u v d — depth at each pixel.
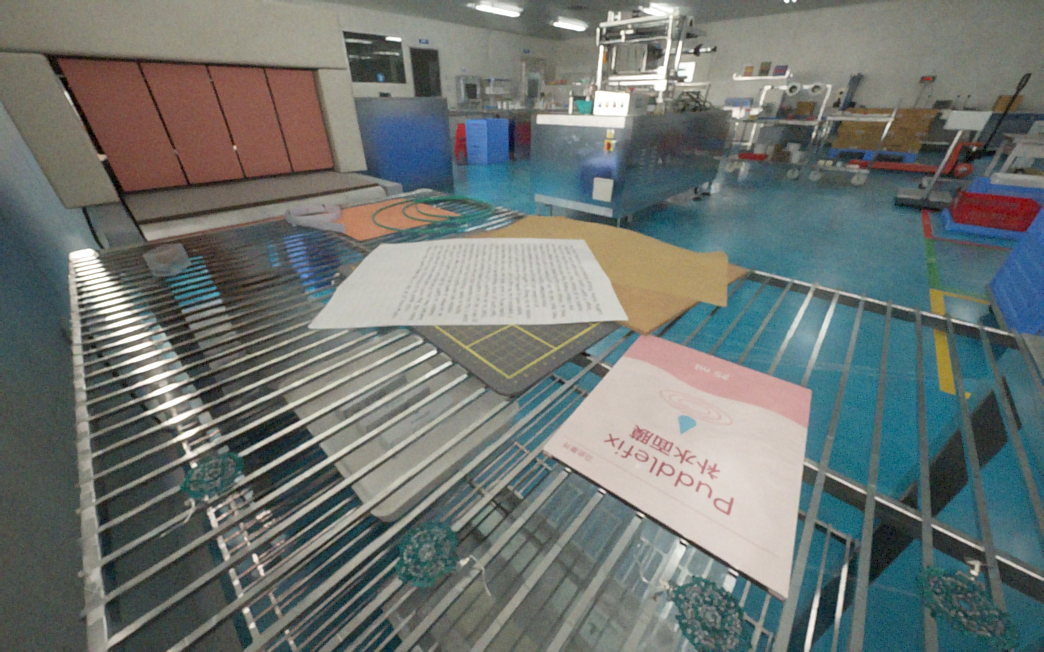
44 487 0.455
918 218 3.344
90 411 0.244
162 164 0.704
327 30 0.806
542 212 3.536
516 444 0.960
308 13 0.773
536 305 0.346
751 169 5.709
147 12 0.617
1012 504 0.981
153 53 0.637
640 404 0.235
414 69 14.036
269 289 0.388
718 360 0.274
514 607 0.144
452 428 0.624
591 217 3.383
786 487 0.184
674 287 0.374
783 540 0.162
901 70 7.873
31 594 0.346
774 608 0.781
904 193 3.821
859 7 7.953
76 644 0.370
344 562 0.859
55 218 1.485
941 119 7.746
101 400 0.245
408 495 0.480
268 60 0.751
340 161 0.917
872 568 0.442
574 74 12.066
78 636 0.378
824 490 0.203
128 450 0.855
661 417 0.225
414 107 1.632
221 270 0.435
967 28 7.137
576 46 12.390
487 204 0.708
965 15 7.101
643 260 0.442
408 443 0.214
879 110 6.507
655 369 0.265
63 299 0.980
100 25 0.587
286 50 0.767
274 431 1.200
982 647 0.725
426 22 9.355
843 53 8.350
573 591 0.632
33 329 0.678
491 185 4.658
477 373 0.262
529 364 0.271
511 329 0.312
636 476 0.190
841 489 0.197
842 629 0.750
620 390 0.246
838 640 0.734
